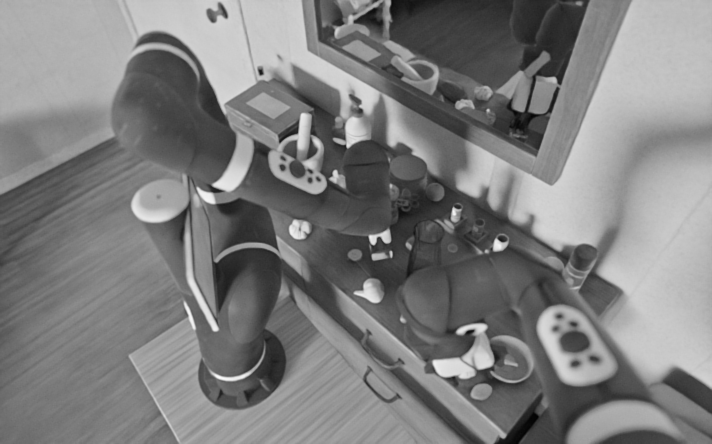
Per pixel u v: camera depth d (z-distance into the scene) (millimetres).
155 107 660
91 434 1842
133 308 2172
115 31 2611
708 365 1146
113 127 671
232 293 949
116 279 2271
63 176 2712
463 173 1371
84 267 2322
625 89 919
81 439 1833
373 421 1136
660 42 834
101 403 1913
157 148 673
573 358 493
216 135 708
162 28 2346
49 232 2465
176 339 1287
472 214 1359
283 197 778
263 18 1665
